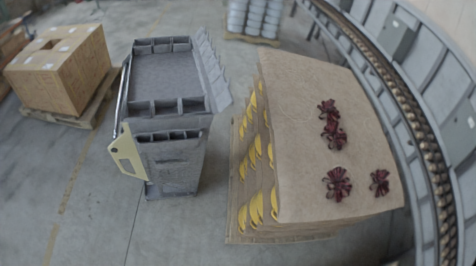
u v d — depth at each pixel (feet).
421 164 2.317
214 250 4.079
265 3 8.680
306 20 14.385
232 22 9.852
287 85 3.447
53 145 5.800
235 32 10.166
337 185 2.027
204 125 2.563
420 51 2.846
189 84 3.076
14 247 3.364
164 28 11.158
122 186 5.109
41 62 4.855
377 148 2.499
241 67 8.751
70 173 5.218
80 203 4.663
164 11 13.107
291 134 2.716
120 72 8.040
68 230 4.111
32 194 4.591
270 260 3.813
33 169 5.138
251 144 4.496
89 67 6.251
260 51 4.247
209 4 14.455
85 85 6.213
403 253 2.138
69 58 5.046
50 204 4.501
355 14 6.326
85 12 13.875
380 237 3.510
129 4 14.447
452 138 1.384
